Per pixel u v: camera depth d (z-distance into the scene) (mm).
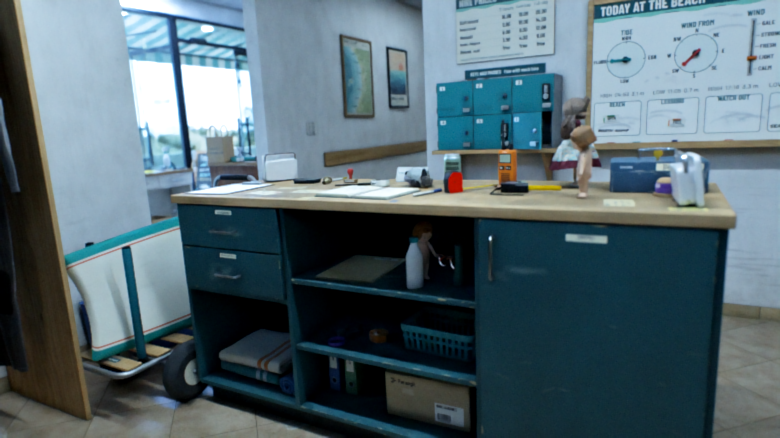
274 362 2129
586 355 1379
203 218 2005
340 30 4682
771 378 2211
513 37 3166
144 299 2298
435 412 1794
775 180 2679
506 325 1475
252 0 3720
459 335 1703
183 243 2090
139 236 2345
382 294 1697
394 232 2245
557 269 1374
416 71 6106
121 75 2847
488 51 3256
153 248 2386
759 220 2745
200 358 2217
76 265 2095
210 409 2180
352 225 2235
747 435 1834
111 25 2782
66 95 2594
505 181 1720
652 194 1499
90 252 2153
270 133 3931
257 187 2167
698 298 1224
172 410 2187
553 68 3101
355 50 4899
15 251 2159
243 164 4091
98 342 2113
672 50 2774
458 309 2073
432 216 2141
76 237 2673
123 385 2429
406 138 5963
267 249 1871
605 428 1392
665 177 1504
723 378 2230
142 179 2993
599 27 2922
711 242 1189
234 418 2103
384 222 2260
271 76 3909
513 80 2983
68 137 2613
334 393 2051
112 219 2843
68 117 2608
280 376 2136
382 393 2034
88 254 2143
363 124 5114
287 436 1962
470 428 1751
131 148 2922
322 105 4498
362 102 5057
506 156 1833
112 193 2835
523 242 1405
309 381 2015
